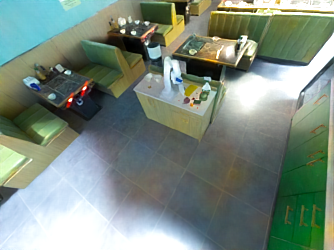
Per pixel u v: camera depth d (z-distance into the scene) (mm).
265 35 2920
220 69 2579
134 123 2743
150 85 2030
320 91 1762
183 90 1628
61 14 2727
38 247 1805
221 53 2384
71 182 2240
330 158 1128
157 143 2419
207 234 1639
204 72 2824
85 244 1752
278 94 2644
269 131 2252
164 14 3984
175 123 2200
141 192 2005
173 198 1903
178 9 4688
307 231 1062
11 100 2583
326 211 962
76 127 2904
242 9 3476
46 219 1981
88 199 2054
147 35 3425
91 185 2166
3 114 2564
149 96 1965
